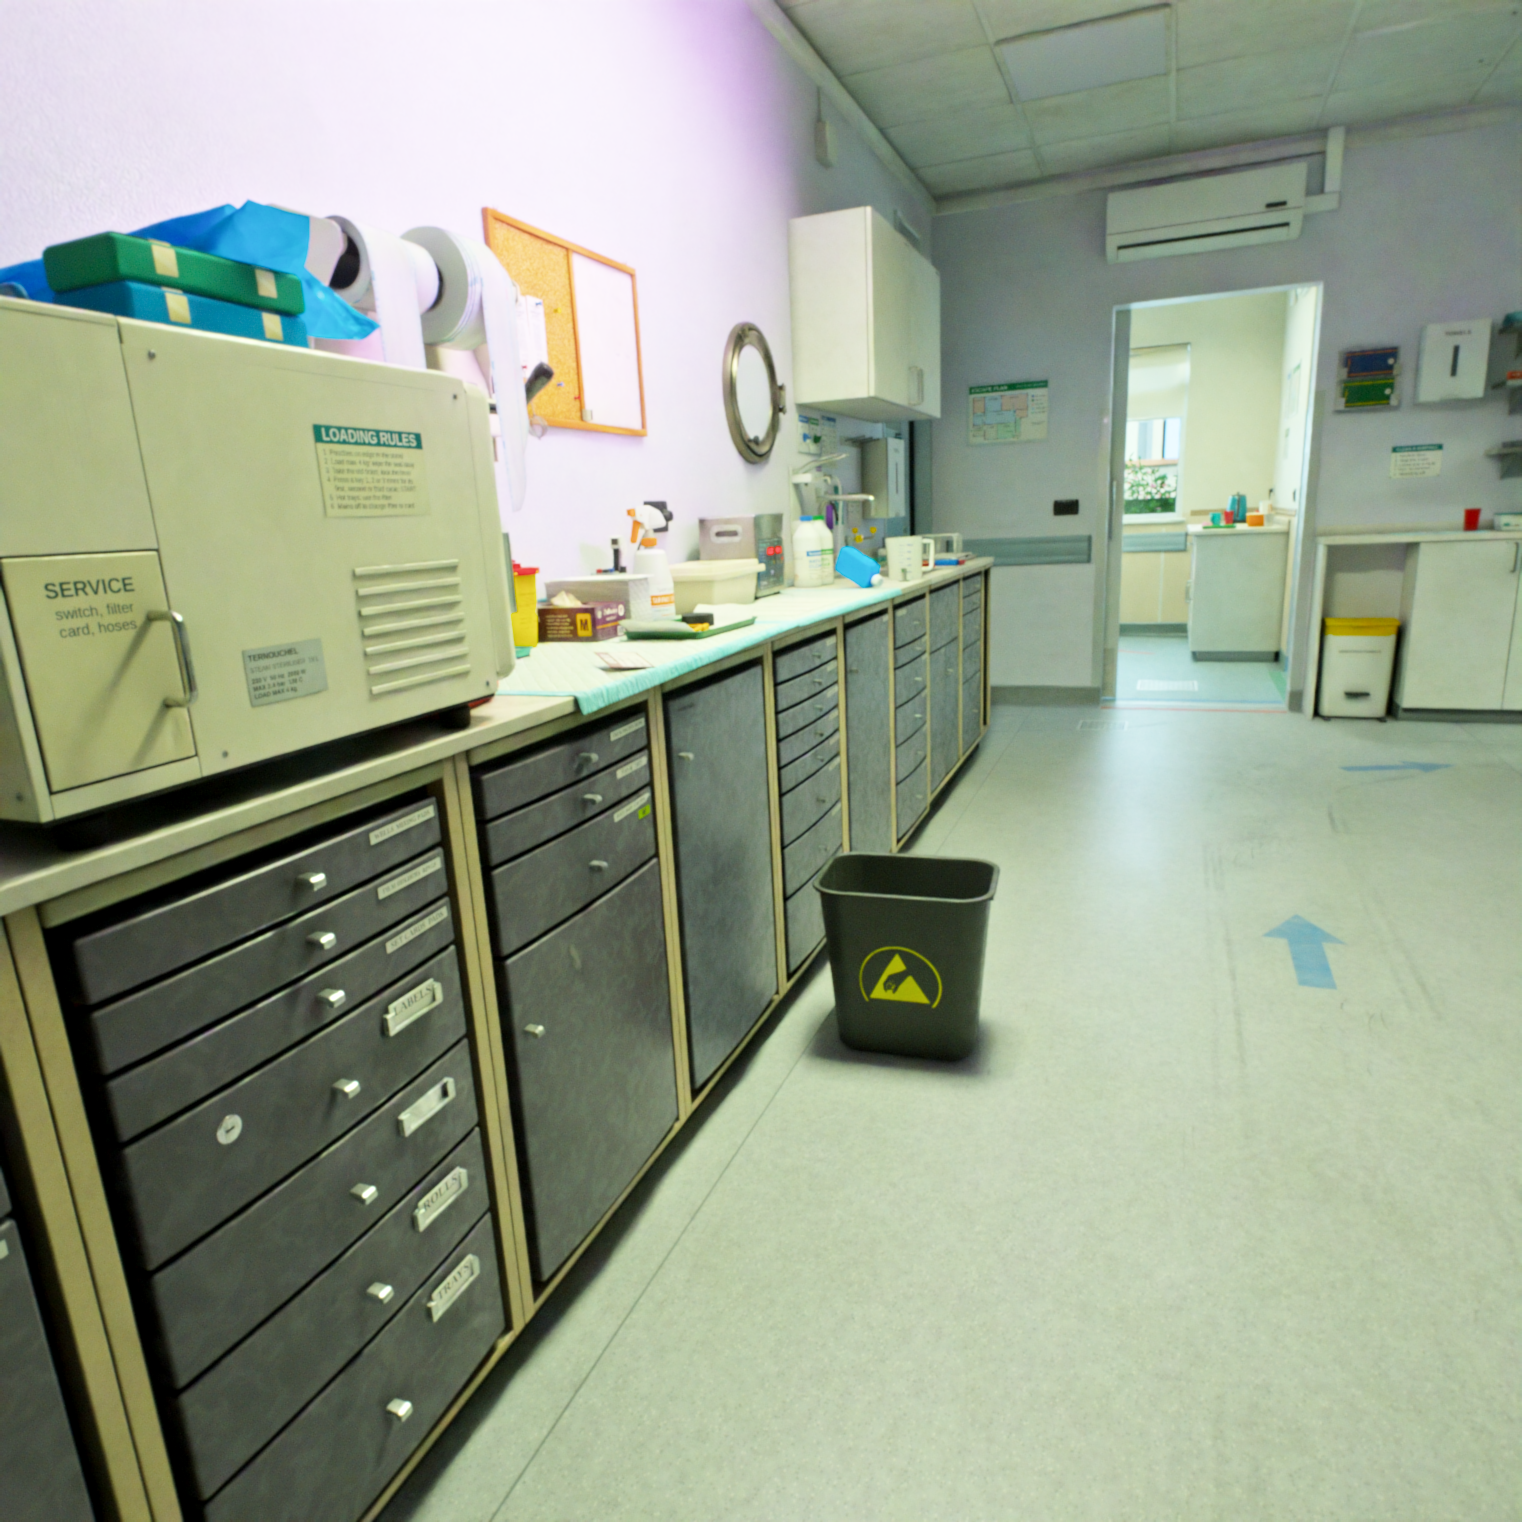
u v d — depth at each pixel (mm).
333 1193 1005
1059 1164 1748
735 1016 1963
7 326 689
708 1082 1894
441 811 1160
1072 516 5465
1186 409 7997
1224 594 6794
